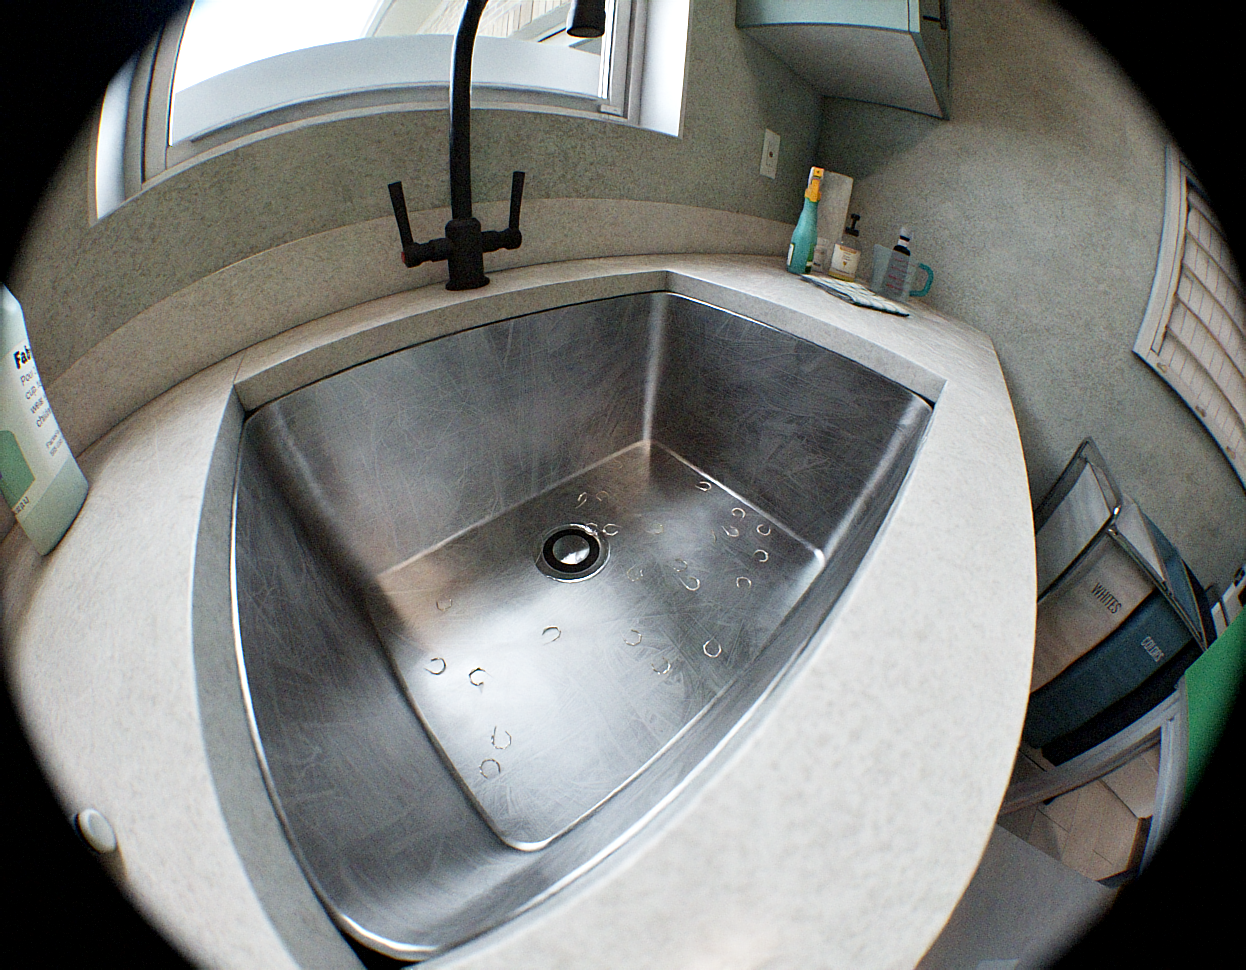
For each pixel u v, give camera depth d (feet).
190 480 0.418
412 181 1.072
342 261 1.045
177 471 0.431
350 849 0.253
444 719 1.021
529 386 1.506
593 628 1.339
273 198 0.734
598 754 0.996
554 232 1.596
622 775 0.948
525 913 0.188
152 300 0.545
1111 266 0.970
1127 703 0.825
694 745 0.547
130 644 0.183
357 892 0.190
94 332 0.359
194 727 0.166
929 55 0.768
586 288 1.440
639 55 1.432
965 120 1.353
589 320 1.535
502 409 1.472
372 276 1.165
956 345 1.467
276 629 0.478
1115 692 0.961
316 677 0.529
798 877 0.164
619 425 2.031
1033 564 0.392
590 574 1.516
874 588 0.374
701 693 1.165
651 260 1.873
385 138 0.883
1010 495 0.527
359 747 0.504
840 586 0.515
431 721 1.007
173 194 0.403
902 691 0.278
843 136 2.280
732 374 1.666
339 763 0.399
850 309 1.523
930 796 0.193
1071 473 1.947
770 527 1.772
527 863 0.584
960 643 0.310
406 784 0.566
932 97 1.241
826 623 0.411
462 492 1.532
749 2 1.050
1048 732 1.532
